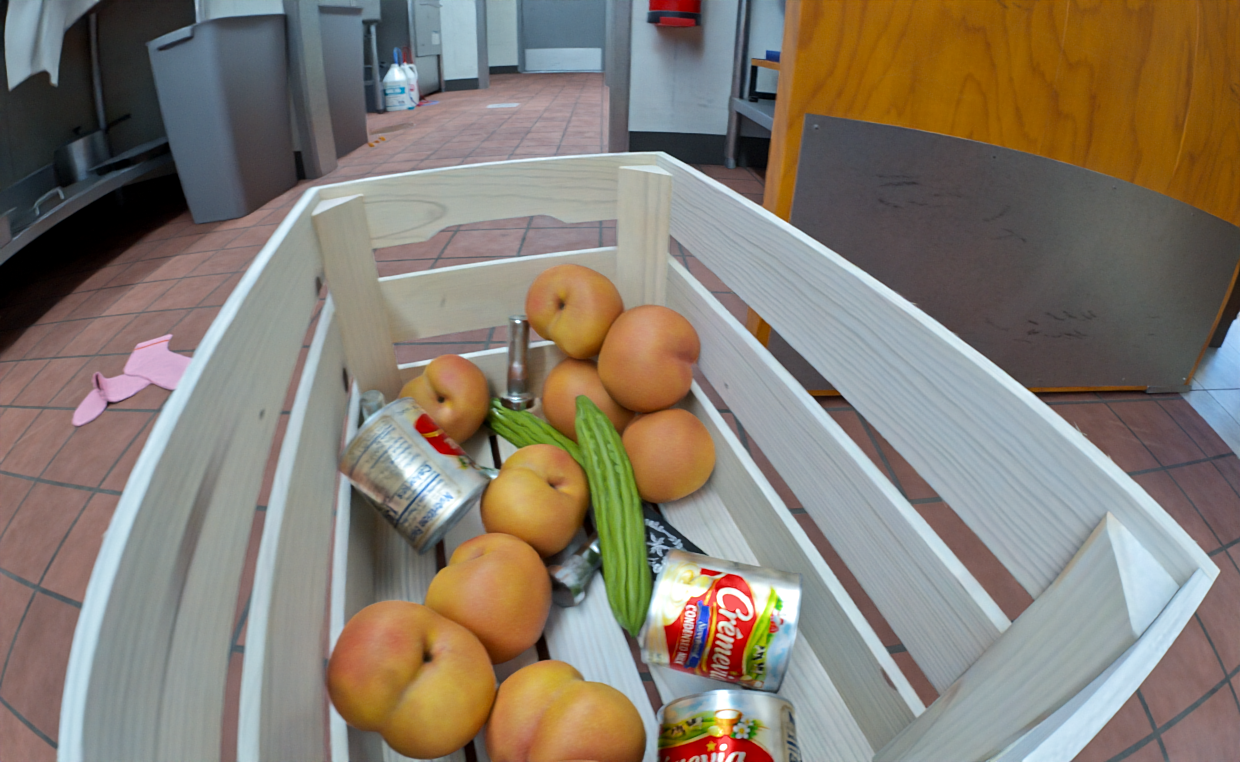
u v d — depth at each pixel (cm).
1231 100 36.8
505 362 54.8
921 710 25.1
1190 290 54.5
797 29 38.7
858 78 41.0
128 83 121.3
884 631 38.1
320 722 20.6
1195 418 61.7
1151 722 26.9
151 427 53.3
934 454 22.6
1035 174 45.8
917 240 50.2
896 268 52.0
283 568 22.0
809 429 32.4
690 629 30.3
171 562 12.9
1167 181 45.3
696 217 42.3
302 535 25.7
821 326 29.6
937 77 40.7
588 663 34.5
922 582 24.1
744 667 29.5
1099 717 7.9
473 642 26.6
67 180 103.0
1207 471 51.4
